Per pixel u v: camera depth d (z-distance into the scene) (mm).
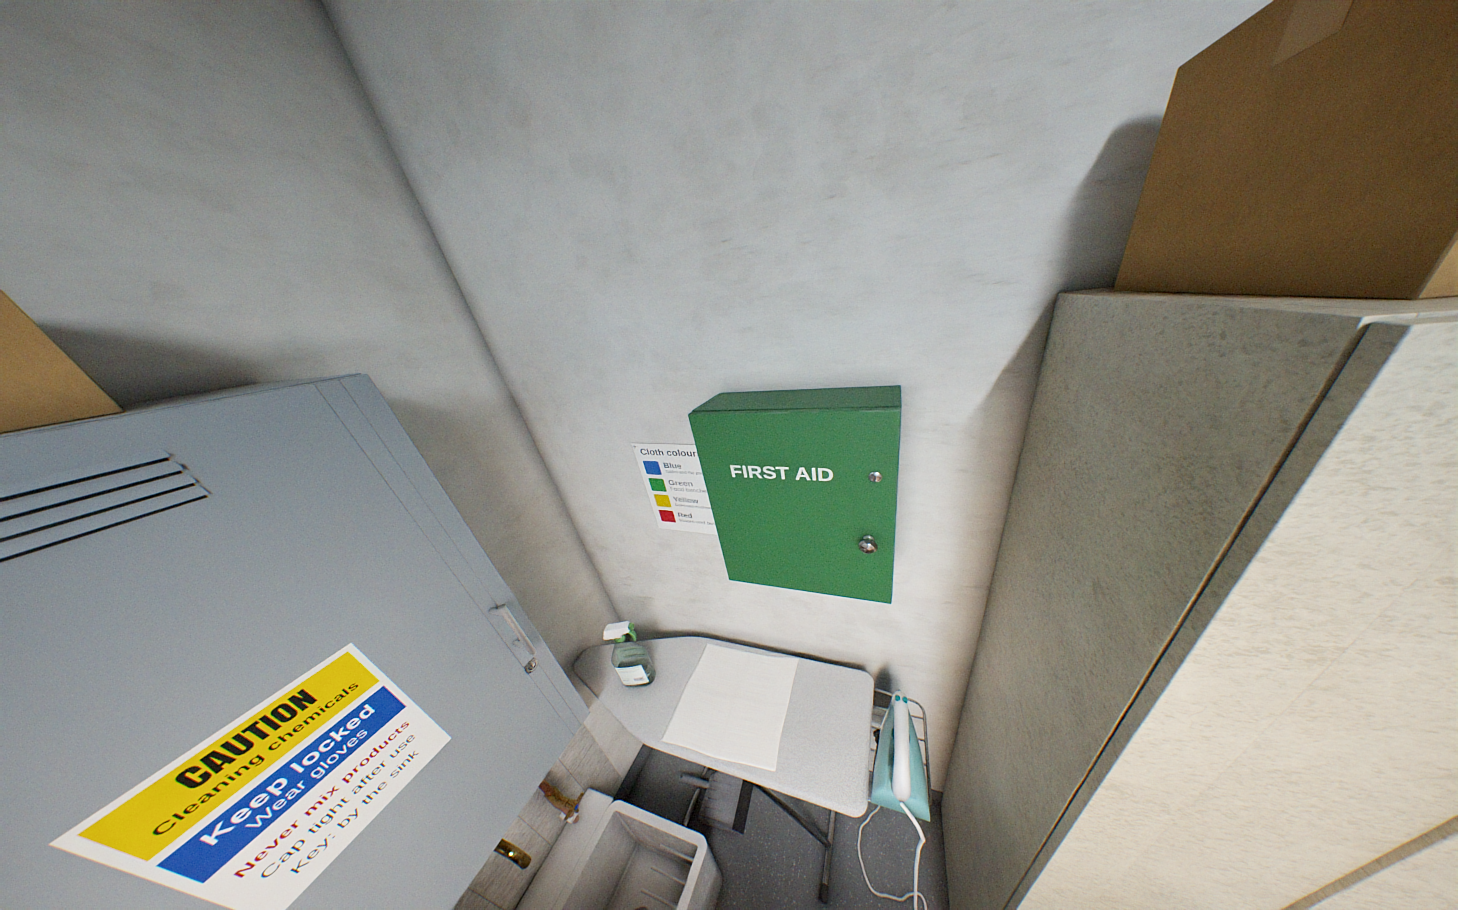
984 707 833
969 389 635
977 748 880
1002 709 710
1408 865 320
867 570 716
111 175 479
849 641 1068
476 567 635
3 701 296
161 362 516
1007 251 529
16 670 300
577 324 816
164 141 513
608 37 548
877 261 584
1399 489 198
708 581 1133
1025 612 611
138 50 493
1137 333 355
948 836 1196
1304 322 211
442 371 839
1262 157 282
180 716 371
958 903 1022
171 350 523
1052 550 520
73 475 318
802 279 630
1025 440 638
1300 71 258
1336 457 199
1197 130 339
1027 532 615
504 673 689
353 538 487
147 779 355
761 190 585
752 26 495
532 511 1063
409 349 781
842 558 721
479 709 648
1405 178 207
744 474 691
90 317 470
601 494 1084
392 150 744
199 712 381
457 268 841
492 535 958
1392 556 214
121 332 489
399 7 614
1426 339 169
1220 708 300
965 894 948
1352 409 189
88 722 328
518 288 817
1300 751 305
